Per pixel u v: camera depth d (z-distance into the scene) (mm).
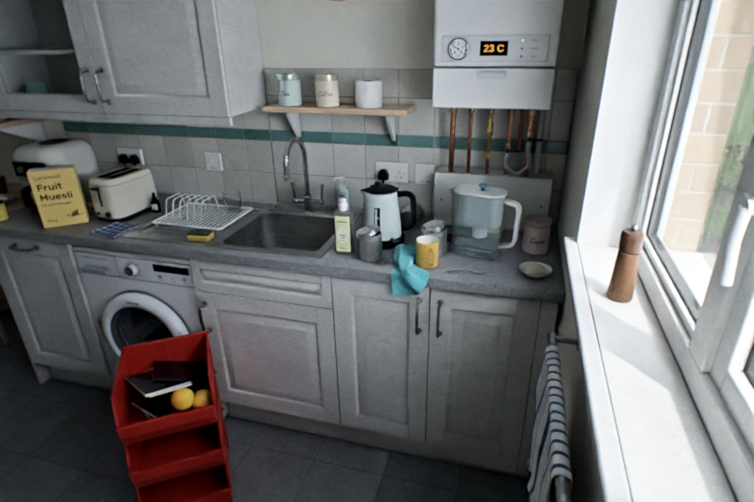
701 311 810
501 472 1999
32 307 2305
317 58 2043
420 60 1933
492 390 1768
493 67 1632
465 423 1865
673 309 967
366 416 1996
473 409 1827
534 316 1601
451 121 1906
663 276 1062
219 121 1933
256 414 2274
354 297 1779
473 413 1835
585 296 1122
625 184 1301
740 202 711
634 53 1176
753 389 687
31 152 2162
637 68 1186
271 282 1850
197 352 1974
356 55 1994
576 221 1468
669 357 911
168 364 1918
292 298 1850
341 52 2006
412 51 1928
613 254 1325
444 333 1725
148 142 2439
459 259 1762
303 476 2002
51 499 1923
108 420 2311
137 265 2019
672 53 1121
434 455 2068
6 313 3220
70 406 2403
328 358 1922
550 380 1034
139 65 1927
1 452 2144
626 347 942
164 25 1830
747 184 695
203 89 1897
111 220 2161
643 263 1182
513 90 1612
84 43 1954
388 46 1945
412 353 1799
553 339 1173
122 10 1852
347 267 1718
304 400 2062
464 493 1917
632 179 1291
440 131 2017
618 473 677
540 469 1046
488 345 1696
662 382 848
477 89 1642
